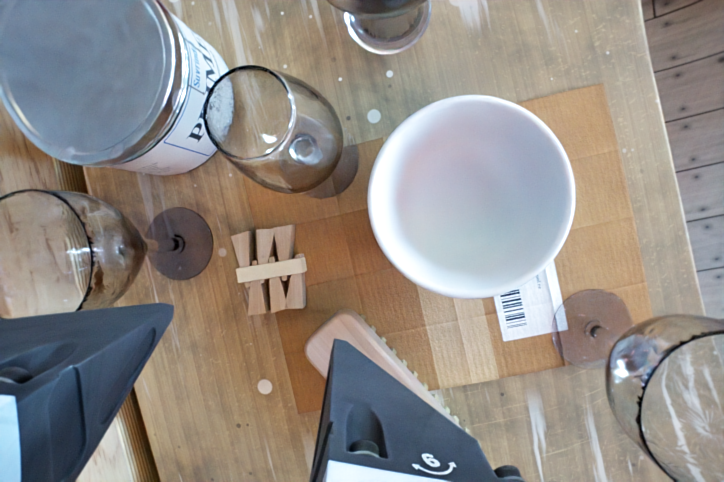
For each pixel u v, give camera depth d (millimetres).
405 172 321
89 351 88
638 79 319
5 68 277
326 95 351
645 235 325
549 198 283
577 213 327
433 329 346
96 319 105
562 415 340
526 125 268
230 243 368
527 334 337
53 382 74
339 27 346
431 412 97
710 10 1112
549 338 335
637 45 318
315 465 93
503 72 332
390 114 345
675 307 324
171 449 386
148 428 388
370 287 351
